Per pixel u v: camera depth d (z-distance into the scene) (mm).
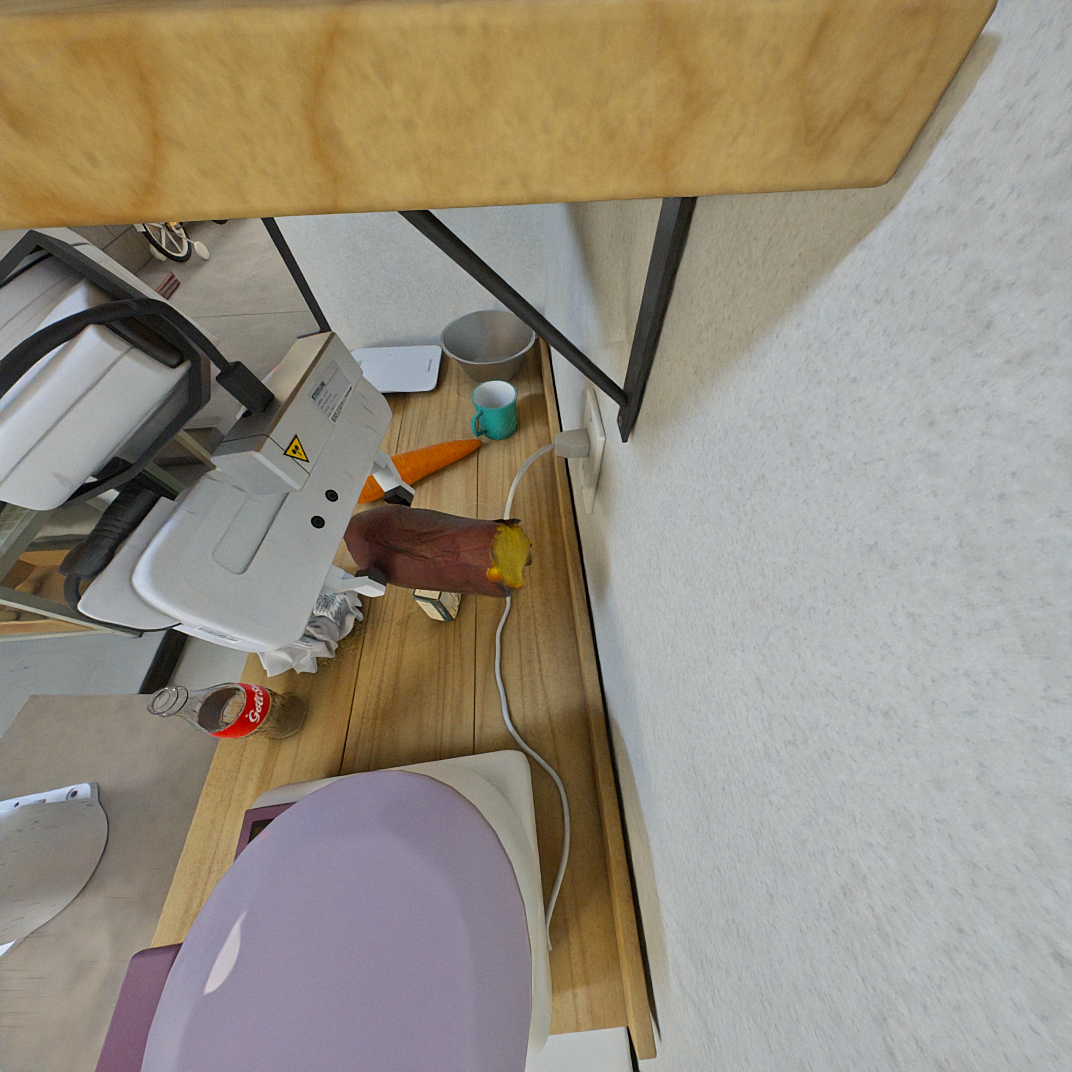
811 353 89
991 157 54
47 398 106
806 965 109
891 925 80
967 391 59
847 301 78
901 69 52
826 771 95
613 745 398
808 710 100
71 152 52
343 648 488
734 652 135
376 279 762
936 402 63
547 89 50
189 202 57
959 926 66
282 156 54
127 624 150
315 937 186
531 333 738
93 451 116
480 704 449
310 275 746
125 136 51
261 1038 169
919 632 69
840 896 93
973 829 63
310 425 166
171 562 156
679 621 185
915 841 73
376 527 259
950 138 58
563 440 354
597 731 397
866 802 83
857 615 82
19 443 106
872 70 51
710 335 135
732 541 131
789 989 118
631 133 55
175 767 560
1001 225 53
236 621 171
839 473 84
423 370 776
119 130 50
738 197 112
